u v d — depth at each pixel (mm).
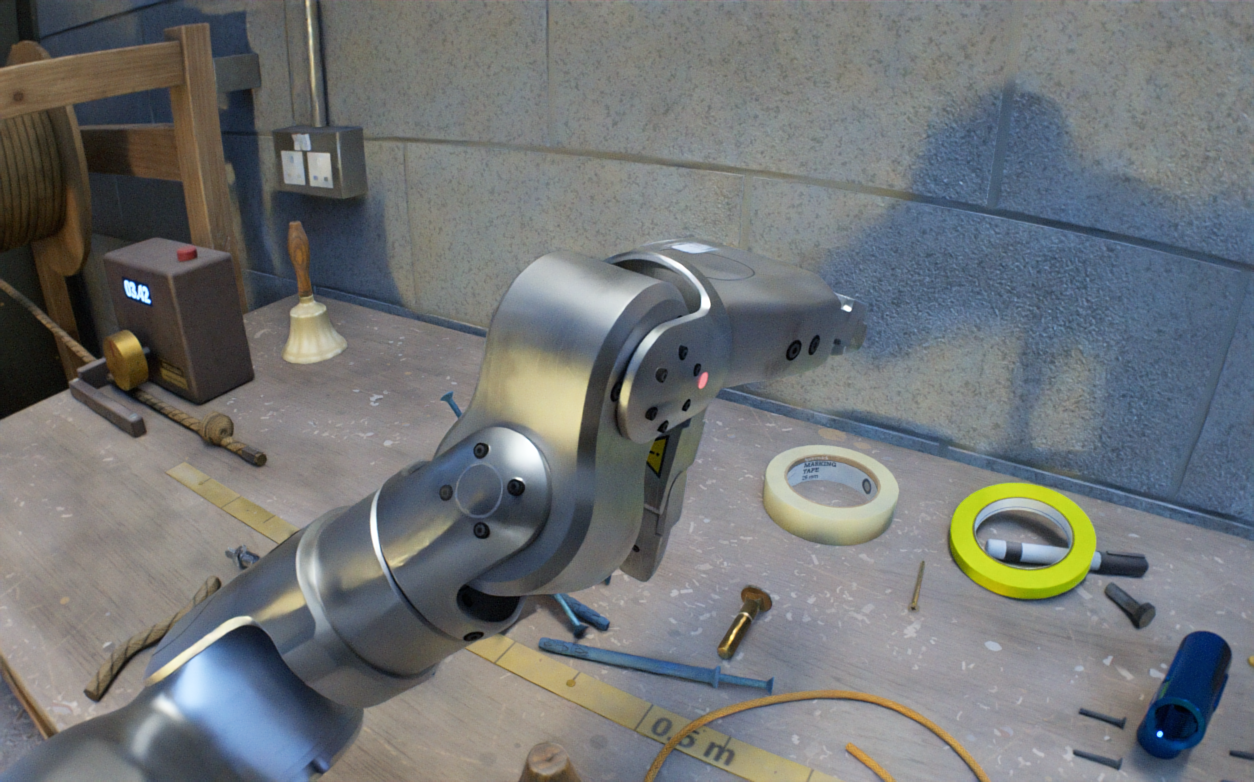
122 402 740
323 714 235
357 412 733
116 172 1066
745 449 684
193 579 498
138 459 638
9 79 665
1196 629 453
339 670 212
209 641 216
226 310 738
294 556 218
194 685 213
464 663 447
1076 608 484
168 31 857
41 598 460
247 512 573
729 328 240
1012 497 561
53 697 382
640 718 411
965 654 452
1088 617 475
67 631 435
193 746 205
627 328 198
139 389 742
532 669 443
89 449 650
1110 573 516
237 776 213
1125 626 464
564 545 197
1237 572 505
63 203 1021
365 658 215
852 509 558
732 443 694
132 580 490
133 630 445
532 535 197
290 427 703
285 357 841
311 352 838
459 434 216
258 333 917
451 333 919
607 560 219
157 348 740
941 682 432
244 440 678
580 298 203
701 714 416
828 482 636
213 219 968
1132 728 384
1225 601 476
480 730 401
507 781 371
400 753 382
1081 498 609
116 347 707
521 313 207
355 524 218
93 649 424
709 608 497
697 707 420
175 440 672
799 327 268
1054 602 492
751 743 396
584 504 198
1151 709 342
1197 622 460
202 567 510
